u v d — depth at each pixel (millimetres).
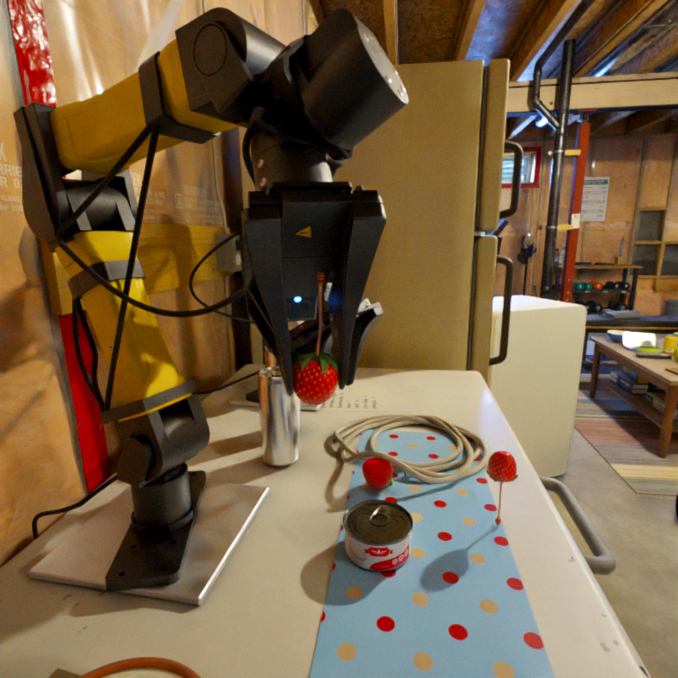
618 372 3111
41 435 648
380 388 994
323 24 289
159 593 419
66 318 685
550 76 4078
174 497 489
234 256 1186
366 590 429
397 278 1220
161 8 926
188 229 1036
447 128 1117
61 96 674
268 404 632
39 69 624
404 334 1253
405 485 608
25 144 421
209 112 355
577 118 4793
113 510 546
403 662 356
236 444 735
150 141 359
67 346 687
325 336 545
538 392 2035
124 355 454
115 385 468
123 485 617
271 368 671
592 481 2171
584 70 3377
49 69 639
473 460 673
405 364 1272
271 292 271
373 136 1146
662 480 2163
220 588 434
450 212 1161
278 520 537
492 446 718
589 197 5808
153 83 349
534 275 6138
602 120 5231
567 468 2216
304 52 300
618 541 1748
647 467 2284
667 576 1568
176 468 501
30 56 609
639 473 2228
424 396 943
